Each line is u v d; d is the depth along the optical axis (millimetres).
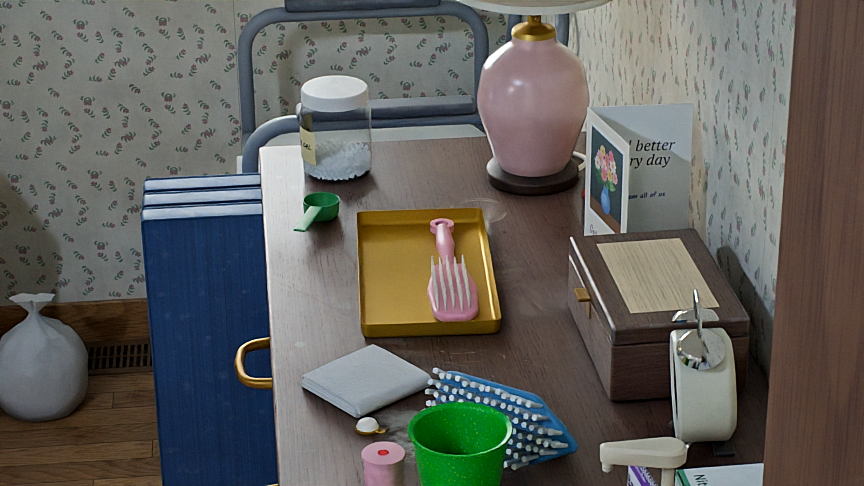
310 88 2288
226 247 2703
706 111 2091
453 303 1978
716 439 1719
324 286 2063
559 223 2197
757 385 1865
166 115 3488
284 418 1819
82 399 3439
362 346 1943
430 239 2159
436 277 2045
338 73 3487
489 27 3479
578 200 2253
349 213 2228
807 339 1027
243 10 3420
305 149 2300
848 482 997
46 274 3596
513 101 2210
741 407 1828
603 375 1852
